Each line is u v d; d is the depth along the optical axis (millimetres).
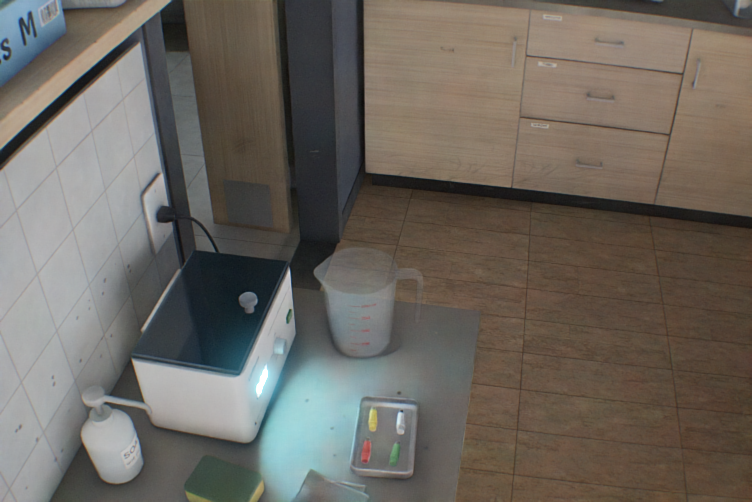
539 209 3173
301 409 1153
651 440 2200
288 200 2939
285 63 2951
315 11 2421
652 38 2627
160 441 1099
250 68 2611
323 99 2615
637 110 2811
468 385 1191
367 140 3131
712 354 2482
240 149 2830
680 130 2821
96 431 984
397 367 1223
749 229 3065
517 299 2721
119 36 706
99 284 1106
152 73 1244
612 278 2811
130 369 1216
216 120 2775
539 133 2958
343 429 1122
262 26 2503
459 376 1207
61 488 1024
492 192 3223
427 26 2780
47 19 651
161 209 1263
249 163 2860
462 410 1150
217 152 2862
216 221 3071
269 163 2839
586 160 2987
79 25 703
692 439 2196
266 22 2490
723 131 2782
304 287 2778
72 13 733
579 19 2645
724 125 2766
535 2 2627
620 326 2602
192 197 3254
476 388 2385
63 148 963
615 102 2811
